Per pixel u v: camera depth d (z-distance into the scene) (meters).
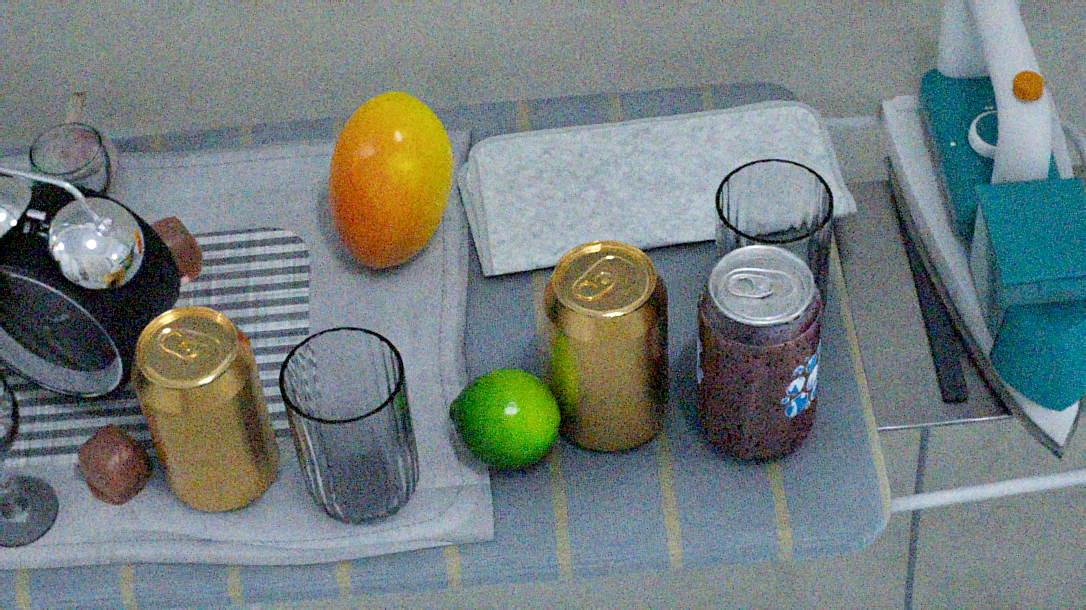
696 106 1.355
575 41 1.370
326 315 1.251
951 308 1.243
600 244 1.125
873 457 1.163
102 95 1.374
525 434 1.135
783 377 1.098
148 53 1.350
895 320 1.254
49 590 1.130
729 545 1.132
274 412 1.202
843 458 1.162
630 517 1.144
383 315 1.249
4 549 1.147
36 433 1.200
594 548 1.133
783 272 1.097
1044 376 1.158
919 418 1.204
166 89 1.375
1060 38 1.394
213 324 1.098
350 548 1.138
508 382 1.141
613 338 1.096
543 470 1.168
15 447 1.194
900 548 1.849
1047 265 1.146
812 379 1.121
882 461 1.166
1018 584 1.913
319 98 1.392
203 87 1.376
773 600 1.898
